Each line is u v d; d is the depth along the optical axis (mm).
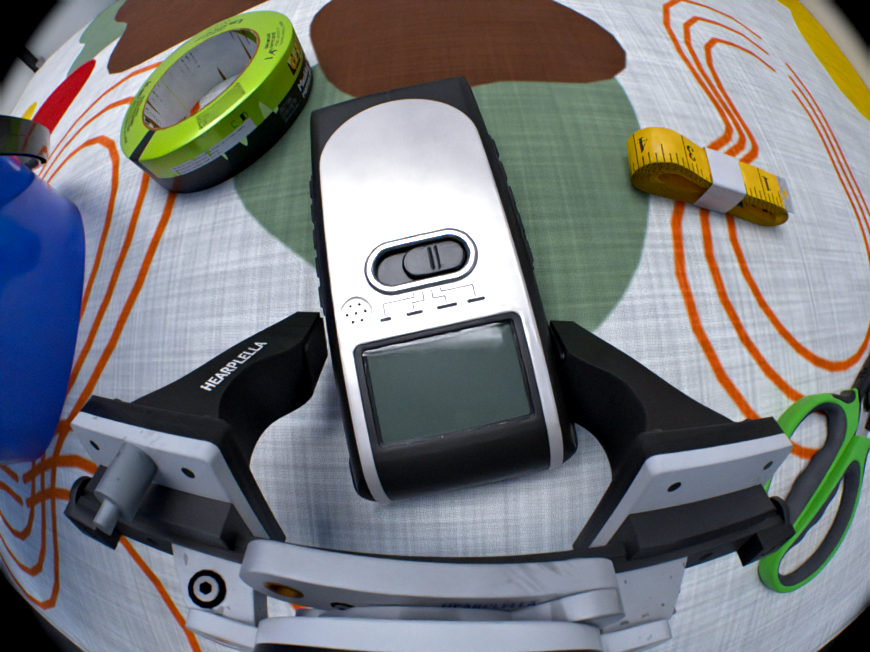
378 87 174
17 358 107
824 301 139
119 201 174
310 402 144
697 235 150
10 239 98
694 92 168
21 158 133
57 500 137
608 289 147
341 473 138
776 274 144
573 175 158
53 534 132
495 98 169
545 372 111
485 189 124
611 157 159
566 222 153
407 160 128
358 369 115
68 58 268
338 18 192
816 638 92
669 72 172
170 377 149
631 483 63
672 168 132
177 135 133
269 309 152
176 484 58
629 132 162
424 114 132
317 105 174
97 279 164
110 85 212
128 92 202
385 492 111
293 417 143
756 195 130
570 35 179
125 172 179
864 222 147
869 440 108
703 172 132
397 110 133
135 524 54
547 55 175
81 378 152
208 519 55
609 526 69
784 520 57
